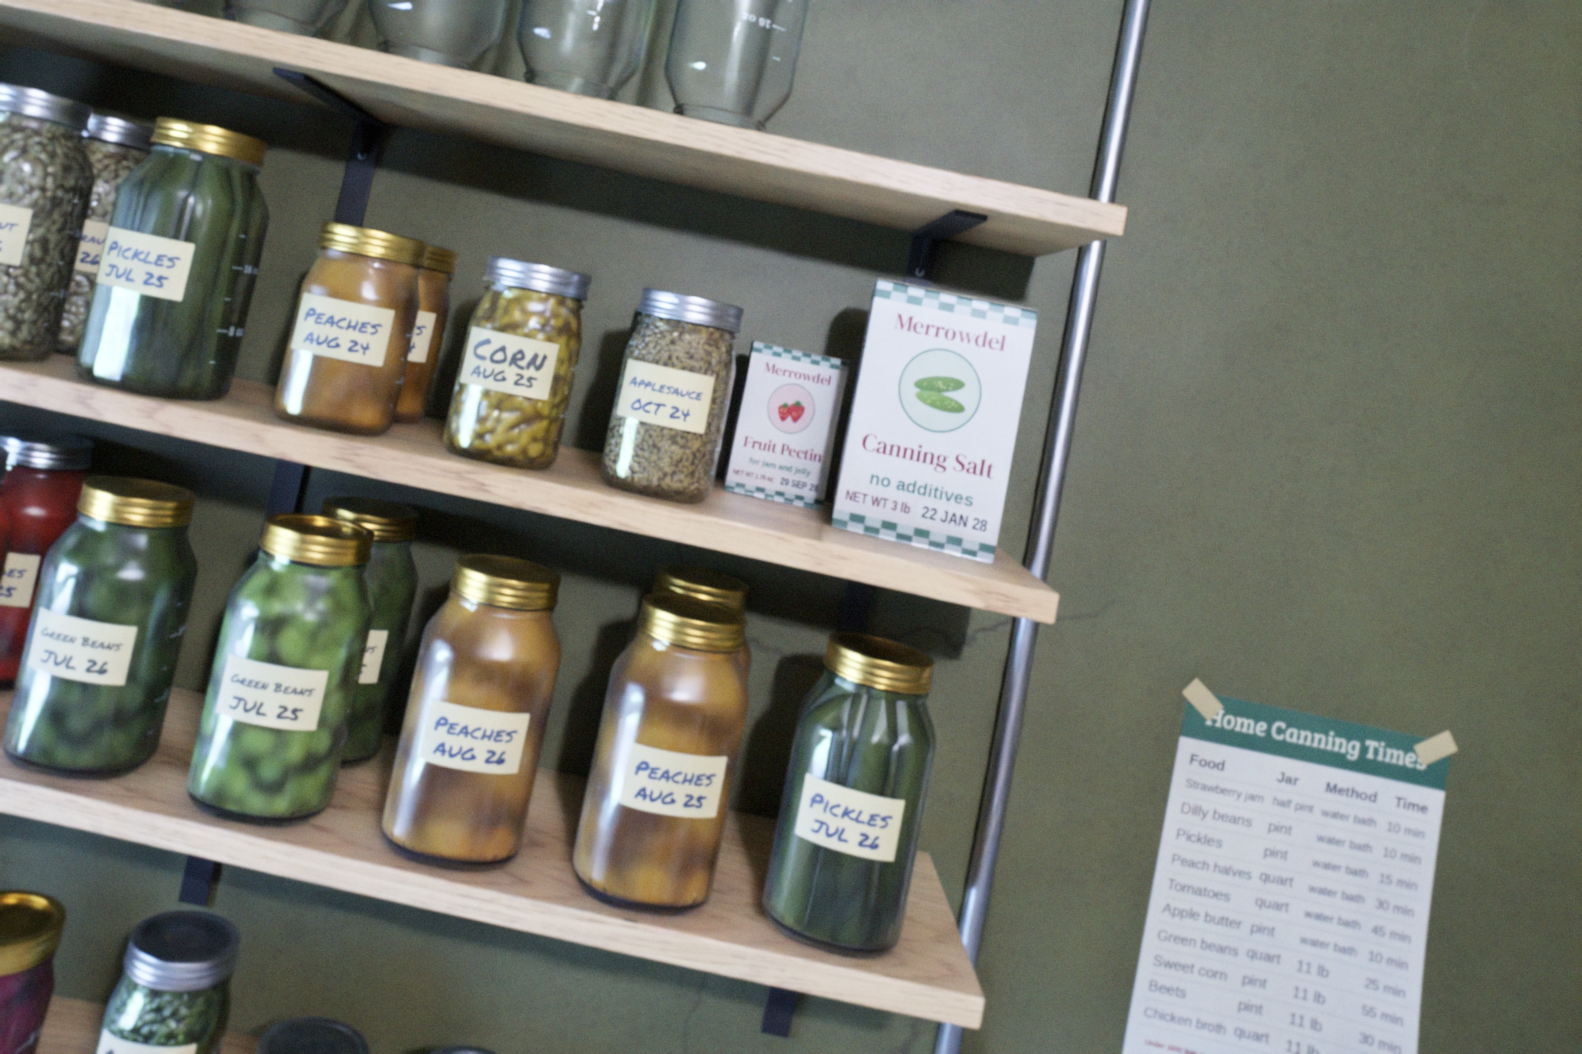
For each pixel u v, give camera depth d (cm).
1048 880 96.0
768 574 98.1
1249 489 98.2
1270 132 100.4
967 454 83.7
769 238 100.2
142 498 80.4
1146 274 99.6
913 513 83.6
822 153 78.5
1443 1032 94.9
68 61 101.9
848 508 84.0
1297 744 96.5
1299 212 99.9
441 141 101.1
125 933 96.4
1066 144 100.5
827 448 91.8
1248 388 98.8
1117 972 95.4
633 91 101.2
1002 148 100.5
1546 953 95.2
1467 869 95.7
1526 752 96.4
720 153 78.7
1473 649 97.0
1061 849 96.2
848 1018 95.4
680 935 74.9
